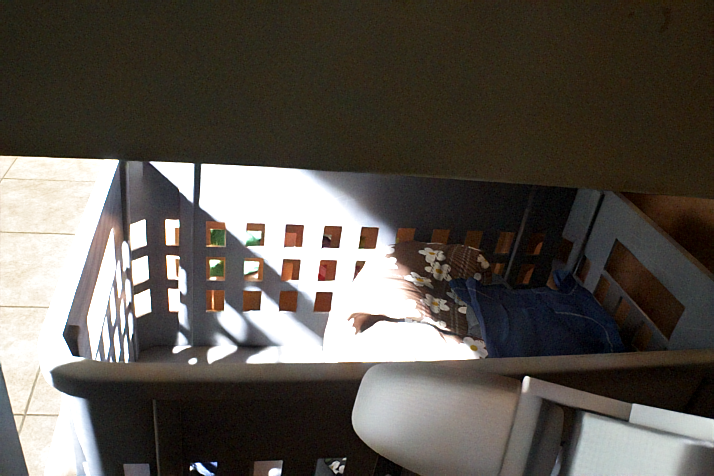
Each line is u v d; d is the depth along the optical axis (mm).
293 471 309
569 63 150
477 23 141
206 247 509
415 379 117
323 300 617
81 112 136
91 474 293
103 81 133
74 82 132
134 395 251
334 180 499
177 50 133
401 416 115
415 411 114
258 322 558
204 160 148
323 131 149
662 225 586
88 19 126
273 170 485
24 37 125
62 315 273
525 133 159
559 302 456
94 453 282
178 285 523
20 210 1511
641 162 170
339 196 508
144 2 126
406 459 114
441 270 473
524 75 150
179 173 467
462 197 530
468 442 109
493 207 541
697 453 82
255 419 283
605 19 146
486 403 110
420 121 152
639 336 614
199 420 277
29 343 1108
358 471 319
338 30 137
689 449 82
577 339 416
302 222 514
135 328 509
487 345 391
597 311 450
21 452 233
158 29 130
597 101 158
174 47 132
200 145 146
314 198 504
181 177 468
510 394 110
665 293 578
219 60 136
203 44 133
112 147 142
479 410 110
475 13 140
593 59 151
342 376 268
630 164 170
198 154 147
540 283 594
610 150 166
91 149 141
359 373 270
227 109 142
